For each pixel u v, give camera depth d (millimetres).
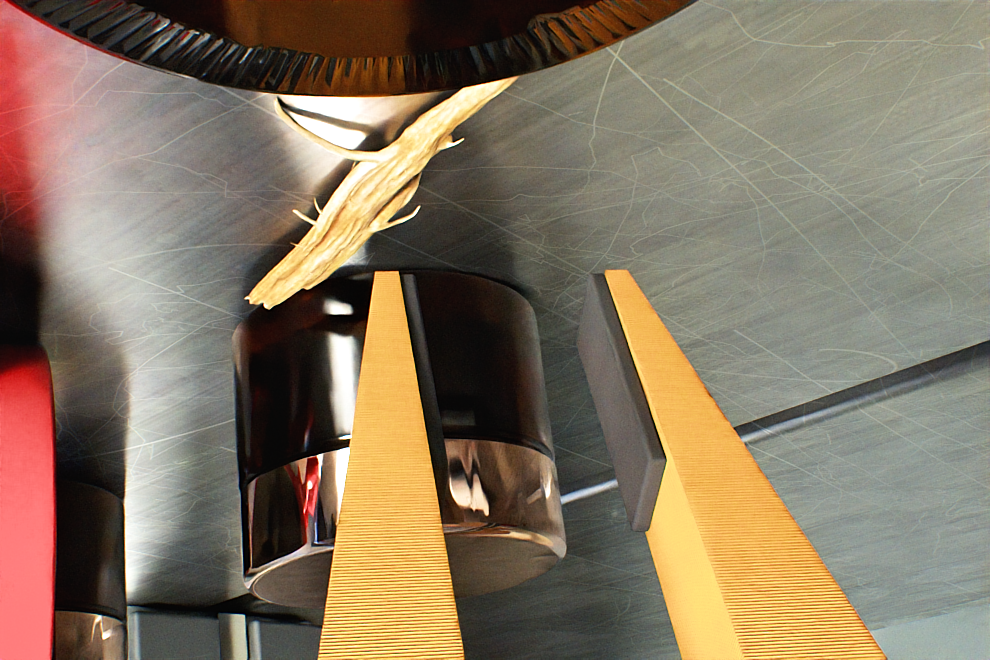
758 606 134
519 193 239
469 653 660
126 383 299
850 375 347
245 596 520
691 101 217
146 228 236
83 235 236
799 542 141
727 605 134
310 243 238
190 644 490
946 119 232
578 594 560
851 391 374
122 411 315
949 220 269
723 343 317
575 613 597
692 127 225
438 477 148
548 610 584
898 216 264
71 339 275
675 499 149
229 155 217
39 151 210
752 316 303
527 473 256
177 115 205
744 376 339
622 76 208
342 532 136
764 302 297
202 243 243
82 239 237
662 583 153
